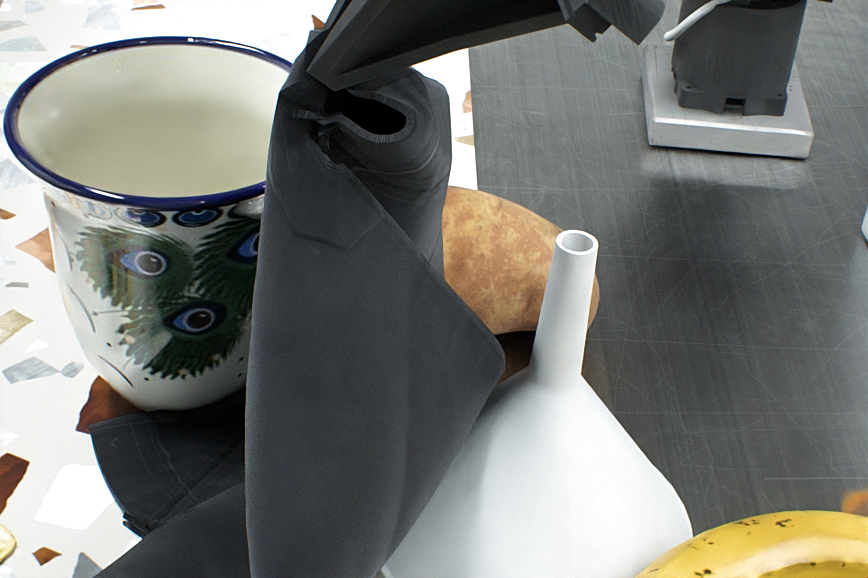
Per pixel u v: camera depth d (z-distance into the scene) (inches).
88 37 33.60
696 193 30.52
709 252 28.95
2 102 31.24
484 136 31.65
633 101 33.22
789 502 23.79
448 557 21.05
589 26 13.93
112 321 22.04
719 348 26.68
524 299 25.40
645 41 35.44
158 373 22.59
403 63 17.34
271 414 18.34
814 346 26.92
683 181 30.84
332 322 18.31
